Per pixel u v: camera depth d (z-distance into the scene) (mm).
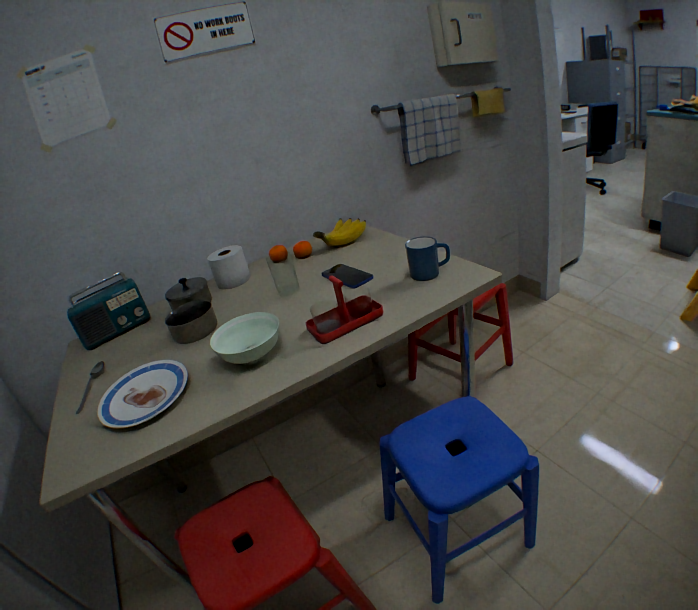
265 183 1278
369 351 793
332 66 1234
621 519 959
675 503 931
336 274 1084
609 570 843
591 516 1002
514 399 1507
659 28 4207
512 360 1670
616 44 4590
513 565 948
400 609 913
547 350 1710
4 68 751
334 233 1275
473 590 915
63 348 1108
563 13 3851
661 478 1022
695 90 4175
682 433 1129
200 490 1403
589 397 1410
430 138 1433
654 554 830
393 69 1347
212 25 996
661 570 783
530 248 2010
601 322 1784
